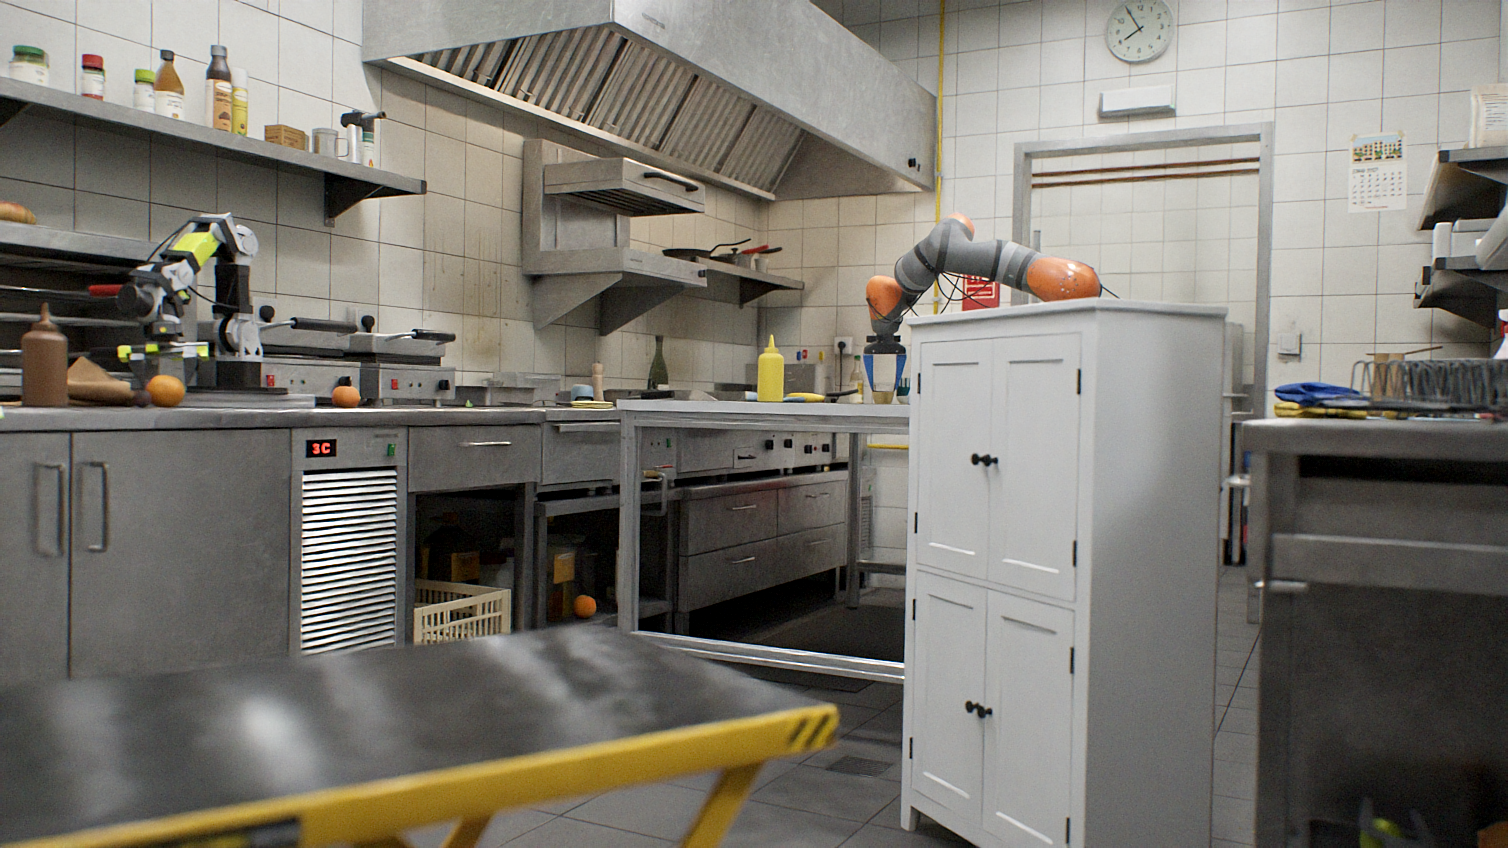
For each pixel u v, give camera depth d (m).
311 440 2.632
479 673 1.176
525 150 4.338
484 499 3.551
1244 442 1.552
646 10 3.335
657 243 5.200
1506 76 4.311
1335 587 1.950
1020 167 5.437
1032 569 2.114
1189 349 2.049
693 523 4.172
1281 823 1.544
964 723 2.312
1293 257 4.909
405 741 0.939
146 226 3.007
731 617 4.902
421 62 3.755
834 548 5.319
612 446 3.769
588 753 0.929
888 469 5.755
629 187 4.181
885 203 5.751
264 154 2.987
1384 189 4.750
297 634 2.612
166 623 2.322
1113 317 1.978
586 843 2.393
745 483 4.499
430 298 3.935
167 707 1.026
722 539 4.368
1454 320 4.642
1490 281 3.414
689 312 5.464
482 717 1.014
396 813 0.841
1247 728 3.350
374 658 1.233
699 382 5.565
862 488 5.604
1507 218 2.124
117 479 2.222
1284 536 1.534
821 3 5.900
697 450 4.258
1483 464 1.851
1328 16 4.840
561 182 4.268
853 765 2.941
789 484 4.848
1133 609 2.013
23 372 2.113
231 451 2.446
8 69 2.691
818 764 2.942
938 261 3.706
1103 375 1.973
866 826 2.518
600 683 1.141
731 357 5.844
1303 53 4.885
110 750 0.901
